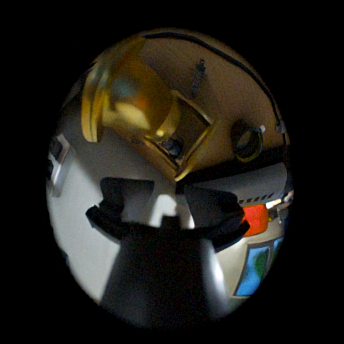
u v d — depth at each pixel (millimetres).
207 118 62
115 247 113
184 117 96
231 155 108
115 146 154
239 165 91
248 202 85
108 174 137
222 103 54
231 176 104
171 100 51
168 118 60
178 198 210
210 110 71
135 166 196
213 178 142
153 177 237
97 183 113
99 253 73
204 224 55
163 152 98
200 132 107
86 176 90
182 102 69
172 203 282
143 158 218
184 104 70
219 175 127
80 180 75
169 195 277
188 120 98
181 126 111
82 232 55
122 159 169
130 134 154
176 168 95
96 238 82
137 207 67
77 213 56
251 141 55
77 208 59
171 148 110
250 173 71
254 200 70
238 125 52
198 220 67
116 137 156
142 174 210
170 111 56
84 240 52
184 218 324
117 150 159
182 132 120
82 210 70
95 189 107
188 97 69
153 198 226
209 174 143
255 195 63
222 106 57
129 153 185
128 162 181
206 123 71
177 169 95
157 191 241
